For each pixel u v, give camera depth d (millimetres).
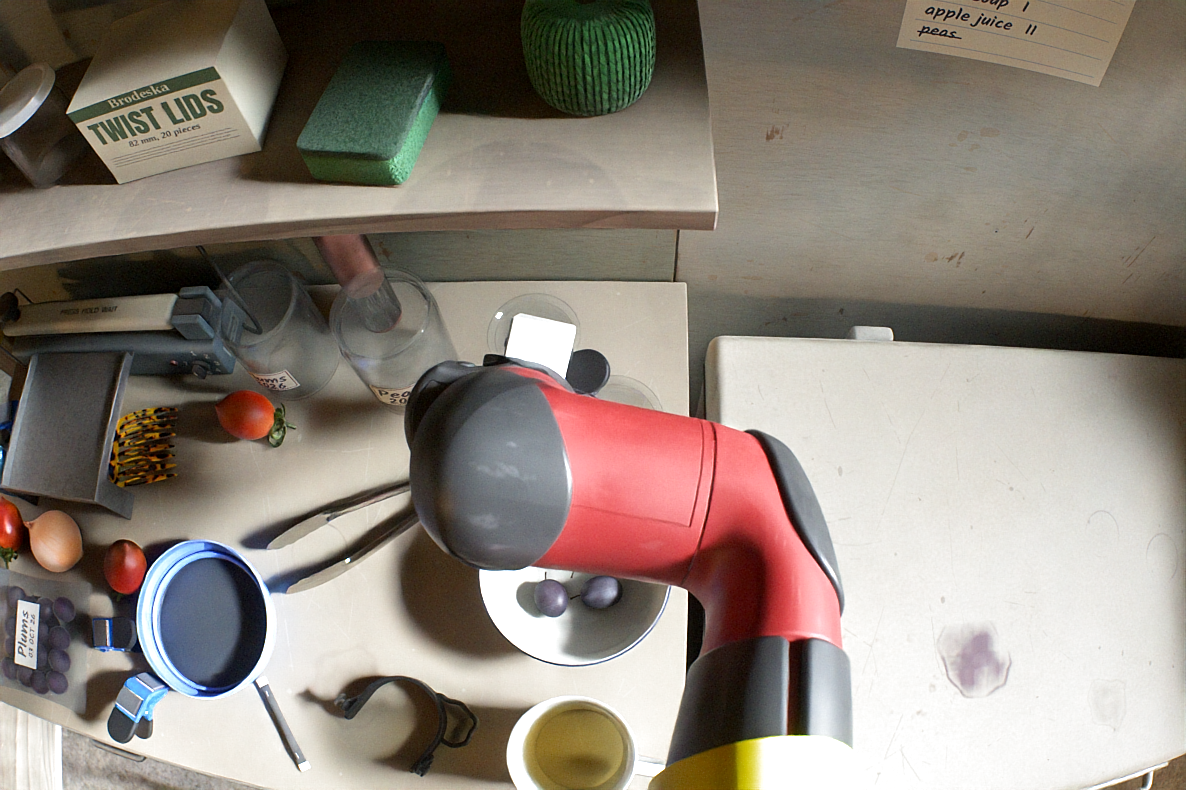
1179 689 641
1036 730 661
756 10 517
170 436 868
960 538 756
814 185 714
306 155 413
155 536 820
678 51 458
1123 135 552
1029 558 737
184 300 815
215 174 449
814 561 334
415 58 428
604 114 434
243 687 728
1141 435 775
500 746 714
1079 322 896
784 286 895
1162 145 545
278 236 443
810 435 814
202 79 383
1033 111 560
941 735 676
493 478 341
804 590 322
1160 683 651
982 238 757
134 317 810
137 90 379
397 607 775
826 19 515
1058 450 781
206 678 750
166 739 724
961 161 646
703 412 913
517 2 488
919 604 734
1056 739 652
